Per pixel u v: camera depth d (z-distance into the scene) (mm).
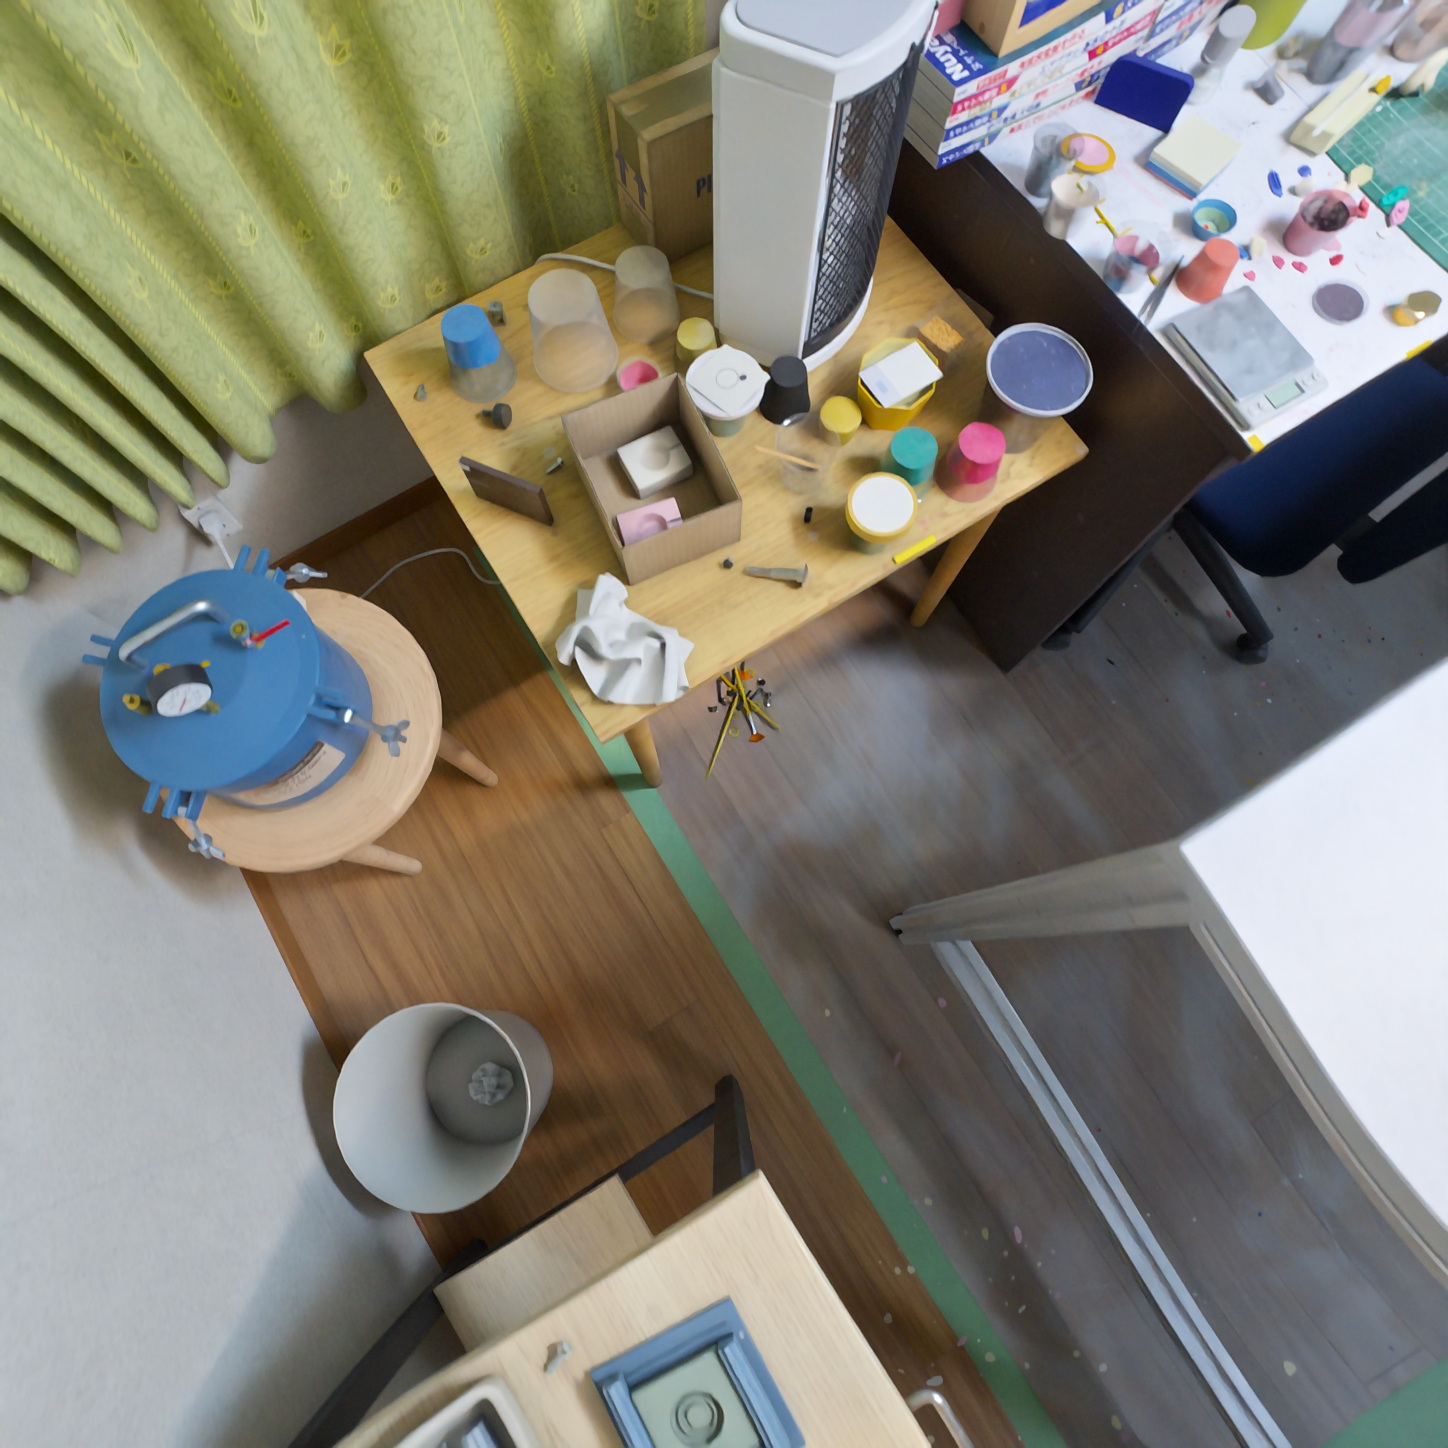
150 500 1067
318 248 948
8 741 925
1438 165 853
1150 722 1437
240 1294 787
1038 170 818
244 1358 752
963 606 1464
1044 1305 1216
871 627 1480
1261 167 863
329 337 1005
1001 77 788
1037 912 768
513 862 1380
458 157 887
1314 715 1440
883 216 858
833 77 623
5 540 1018
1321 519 1067
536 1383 548
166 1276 722
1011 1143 1275
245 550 866
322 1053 1235
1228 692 1450
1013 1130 1279
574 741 1430
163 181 756
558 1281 1016
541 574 921
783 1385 548
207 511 1232
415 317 1054
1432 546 835
